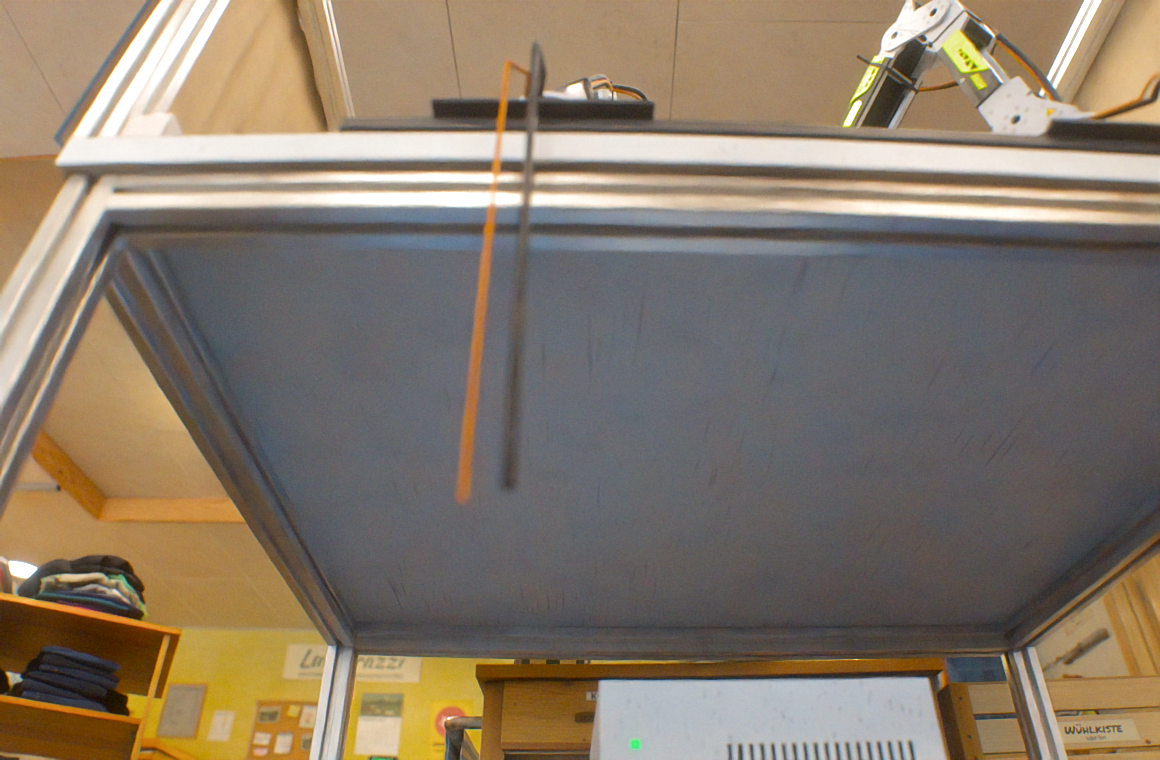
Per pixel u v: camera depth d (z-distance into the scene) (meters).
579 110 0.680
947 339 0.798
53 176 2.807
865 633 1.413
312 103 1.331
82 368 3.706
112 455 4.323
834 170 0.636
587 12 2.184
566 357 0.828
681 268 0.726
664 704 0.756
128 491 4.638
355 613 1.388
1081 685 1.491
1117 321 0.772
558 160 0.633
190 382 0.791
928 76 2.315
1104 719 1.450
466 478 0.410
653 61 2.303
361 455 0.980
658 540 1.151
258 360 0.835
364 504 1.077
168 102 0.740
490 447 0.962
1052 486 1.030
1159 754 1.407
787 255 0.711
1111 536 1.133
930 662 1.496
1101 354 0.813
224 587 5.362
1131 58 1.170
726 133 0.678
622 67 2.320
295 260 0.720
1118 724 1.443
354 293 0.755
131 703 5.657
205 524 4.631
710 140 0.649
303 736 5.492
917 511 1.083
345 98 1.345
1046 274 0.722
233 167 0.637
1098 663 3.932
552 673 1.513
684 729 0.742
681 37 2.239
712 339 0.803
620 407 0.896
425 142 0.643
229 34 0.988
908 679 0.769
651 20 2.201
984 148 0.654
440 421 0.920
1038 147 0.679
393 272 0.733
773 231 0.641
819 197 0.637
